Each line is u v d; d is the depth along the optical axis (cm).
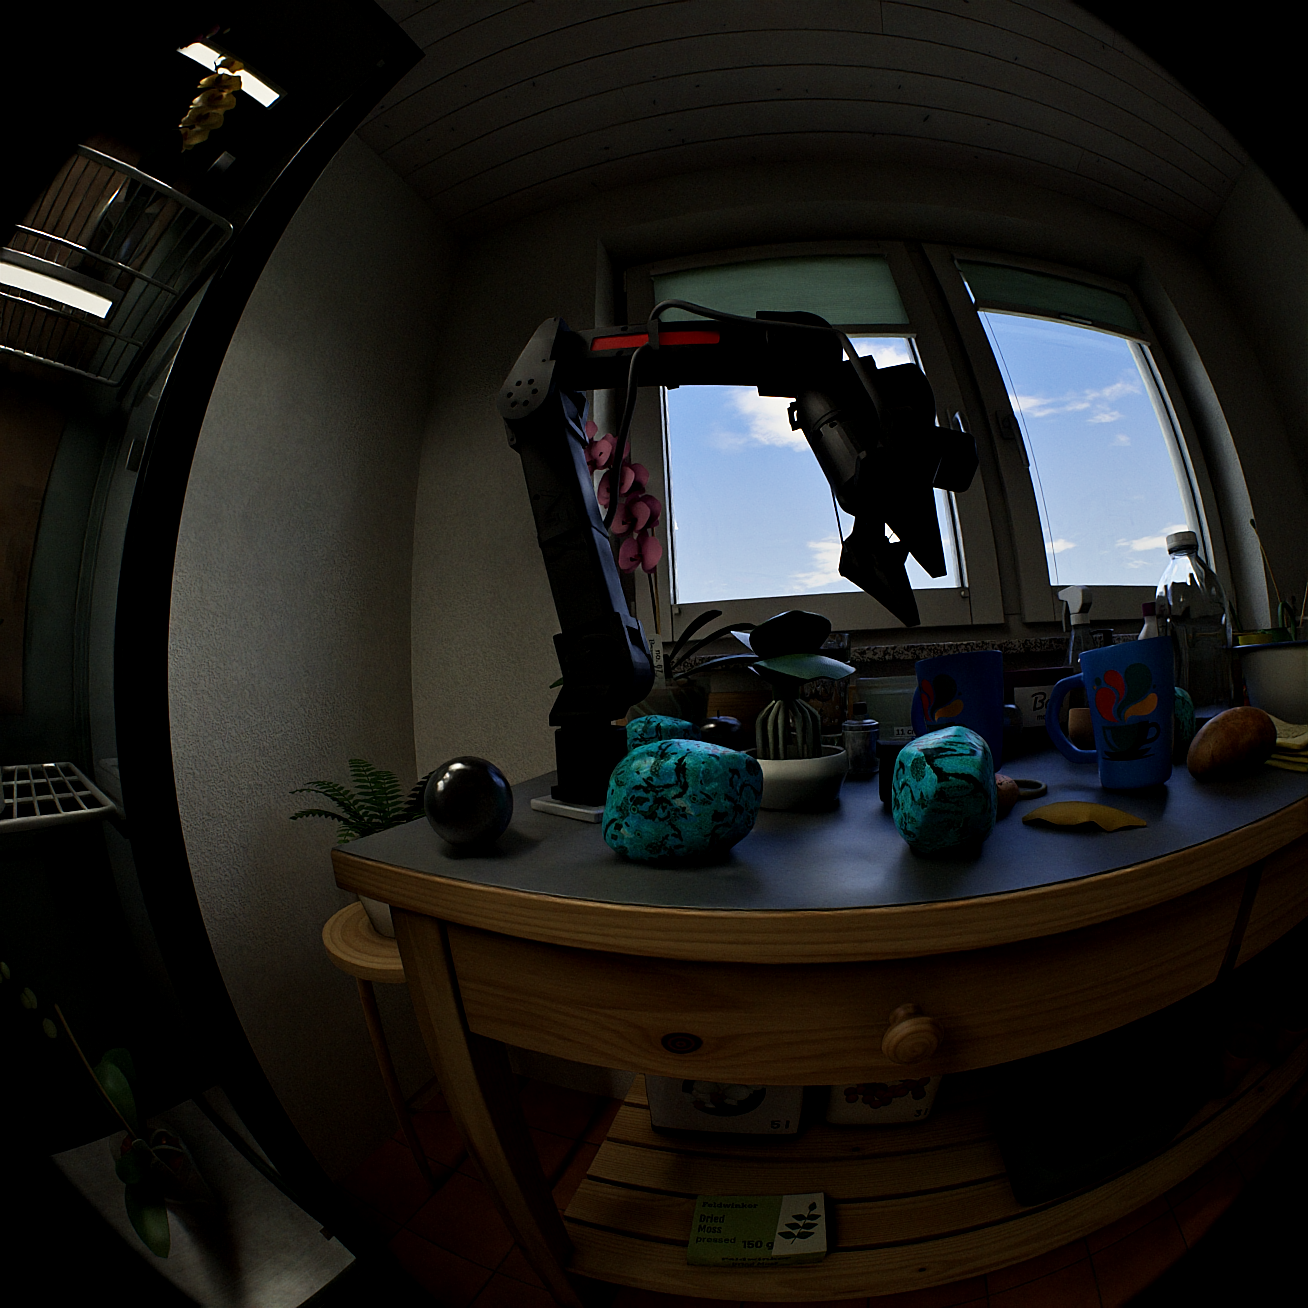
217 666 53.2
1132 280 62.1
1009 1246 16.2
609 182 88.0
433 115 52.7
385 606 91.7
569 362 40.2
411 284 87.1
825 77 47.4
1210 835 13.8
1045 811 23.8
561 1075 89.6
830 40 34.9
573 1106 82.6
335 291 65.4
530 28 32.7
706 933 20.6
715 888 23.0
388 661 92.3
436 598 97.8
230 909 48.8
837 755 36.5
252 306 47.6
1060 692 33.5
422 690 98.3
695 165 82.7
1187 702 29.7
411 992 29.0
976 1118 44.1
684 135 71.9
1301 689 19.0
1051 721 34.4
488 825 28.6
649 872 25.7
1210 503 61.7
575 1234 33.6
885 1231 28.2
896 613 33.0
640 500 63.0
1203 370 50.8
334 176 51.2
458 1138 66.7
